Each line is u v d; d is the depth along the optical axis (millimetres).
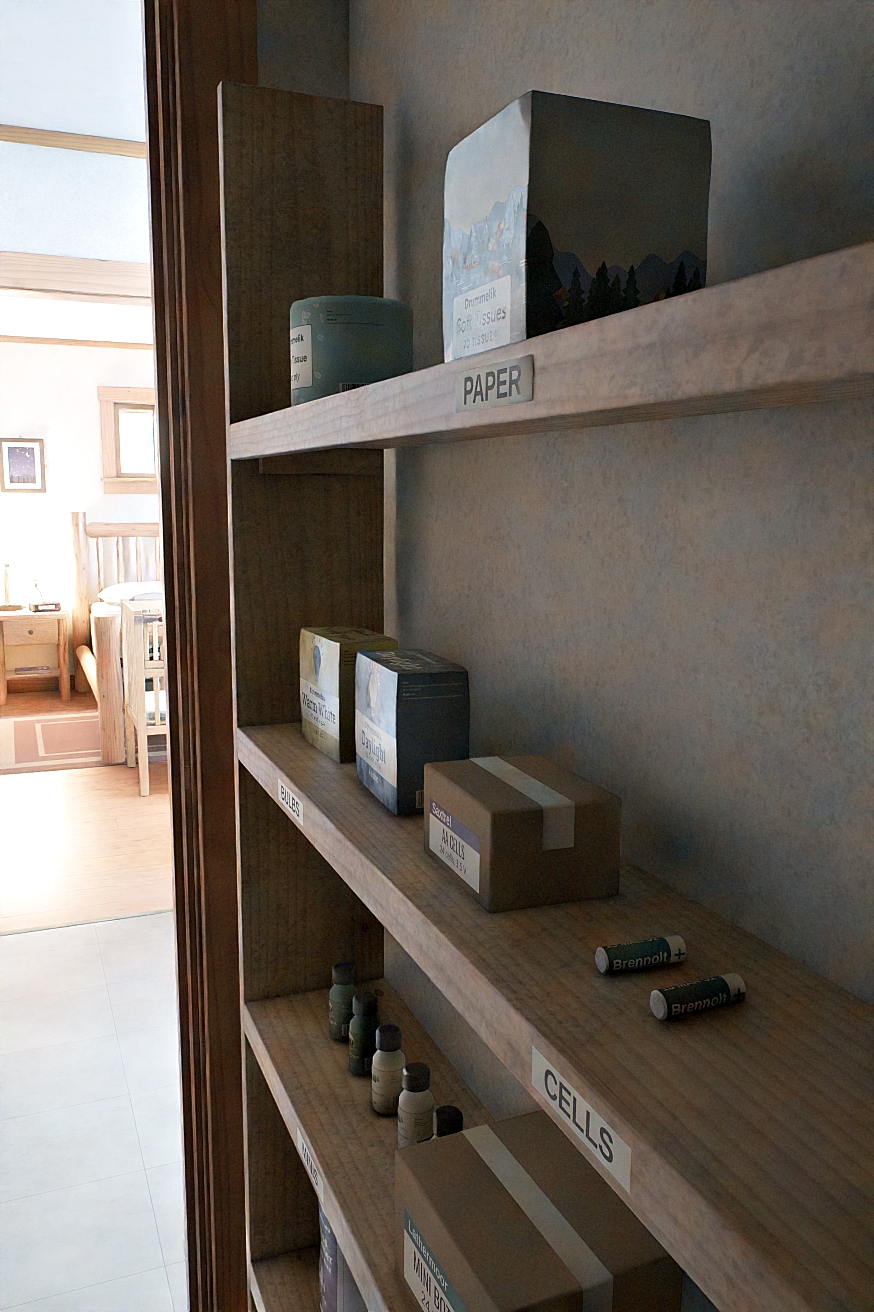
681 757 685
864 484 526
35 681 7512
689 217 549
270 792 984
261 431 937
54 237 3107
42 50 2497
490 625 947
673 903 643
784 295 309
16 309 6082
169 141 1163
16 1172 2226
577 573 797
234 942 1315
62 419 7326
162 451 1236
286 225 1058
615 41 710
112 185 3145
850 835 548
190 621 1250
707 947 581
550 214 519
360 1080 1017
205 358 1192
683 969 554
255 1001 1173
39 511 7361
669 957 554
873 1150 402
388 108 1112
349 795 868
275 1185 1222
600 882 647
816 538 560
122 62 2563
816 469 557
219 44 1147
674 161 540
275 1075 1033
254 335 1063
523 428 751
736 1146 404
